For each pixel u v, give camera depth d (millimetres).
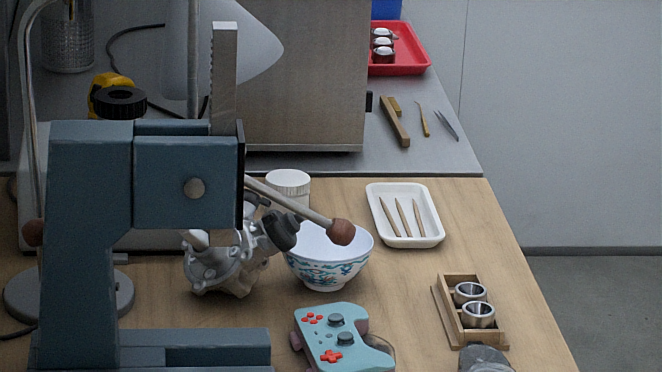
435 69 3856
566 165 3998
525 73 3885
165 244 2083
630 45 3885
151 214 1659
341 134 2399
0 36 2276
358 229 2060
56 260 1673
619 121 3965
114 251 2084
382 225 2202
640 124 3974
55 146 1621
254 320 1945
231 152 1640
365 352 1811
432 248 2154
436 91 2716
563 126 3954
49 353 1717
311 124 2388
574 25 3848
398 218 2231
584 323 3773
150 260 2080
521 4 3812
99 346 1720
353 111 2386
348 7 2319
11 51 2798
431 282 2061
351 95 2376
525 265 2120
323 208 2256
